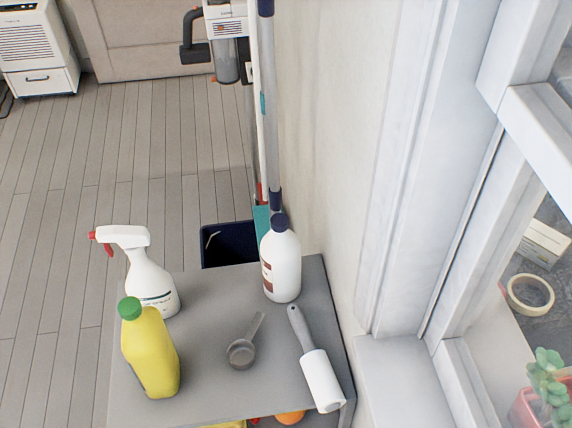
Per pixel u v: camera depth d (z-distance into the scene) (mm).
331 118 851
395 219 546
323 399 877
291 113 1394
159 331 814
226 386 942
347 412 976
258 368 965
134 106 3078
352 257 822
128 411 913
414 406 663
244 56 1741
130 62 3147
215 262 2236
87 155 2785
